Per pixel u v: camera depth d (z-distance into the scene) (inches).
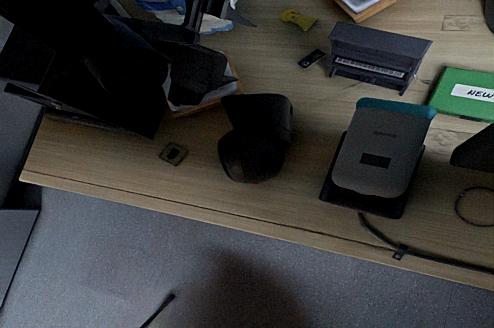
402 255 18.88
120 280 62.89
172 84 17.94
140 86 13.29
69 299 64.94
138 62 12.44
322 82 22.05
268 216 21.33
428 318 49.00
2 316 68.15
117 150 25.32
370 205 18.04
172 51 15.38
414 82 20.53
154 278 61.19
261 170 18.77
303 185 21.11
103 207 66.86
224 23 23.24
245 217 21.75
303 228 20.65
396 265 18.93
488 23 19.75
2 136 66.14
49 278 66.99
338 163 13.44
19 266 69.38
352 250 19.66
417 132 12.80
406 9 21.50
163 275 60.84
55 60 16.22
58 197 70.14
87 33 12.28
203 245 59.89
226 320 56.41
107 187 24.99
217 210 22.46
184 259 60.35
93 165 25.63
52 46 13.17
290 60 22.95
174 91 18.24
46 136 27.34
